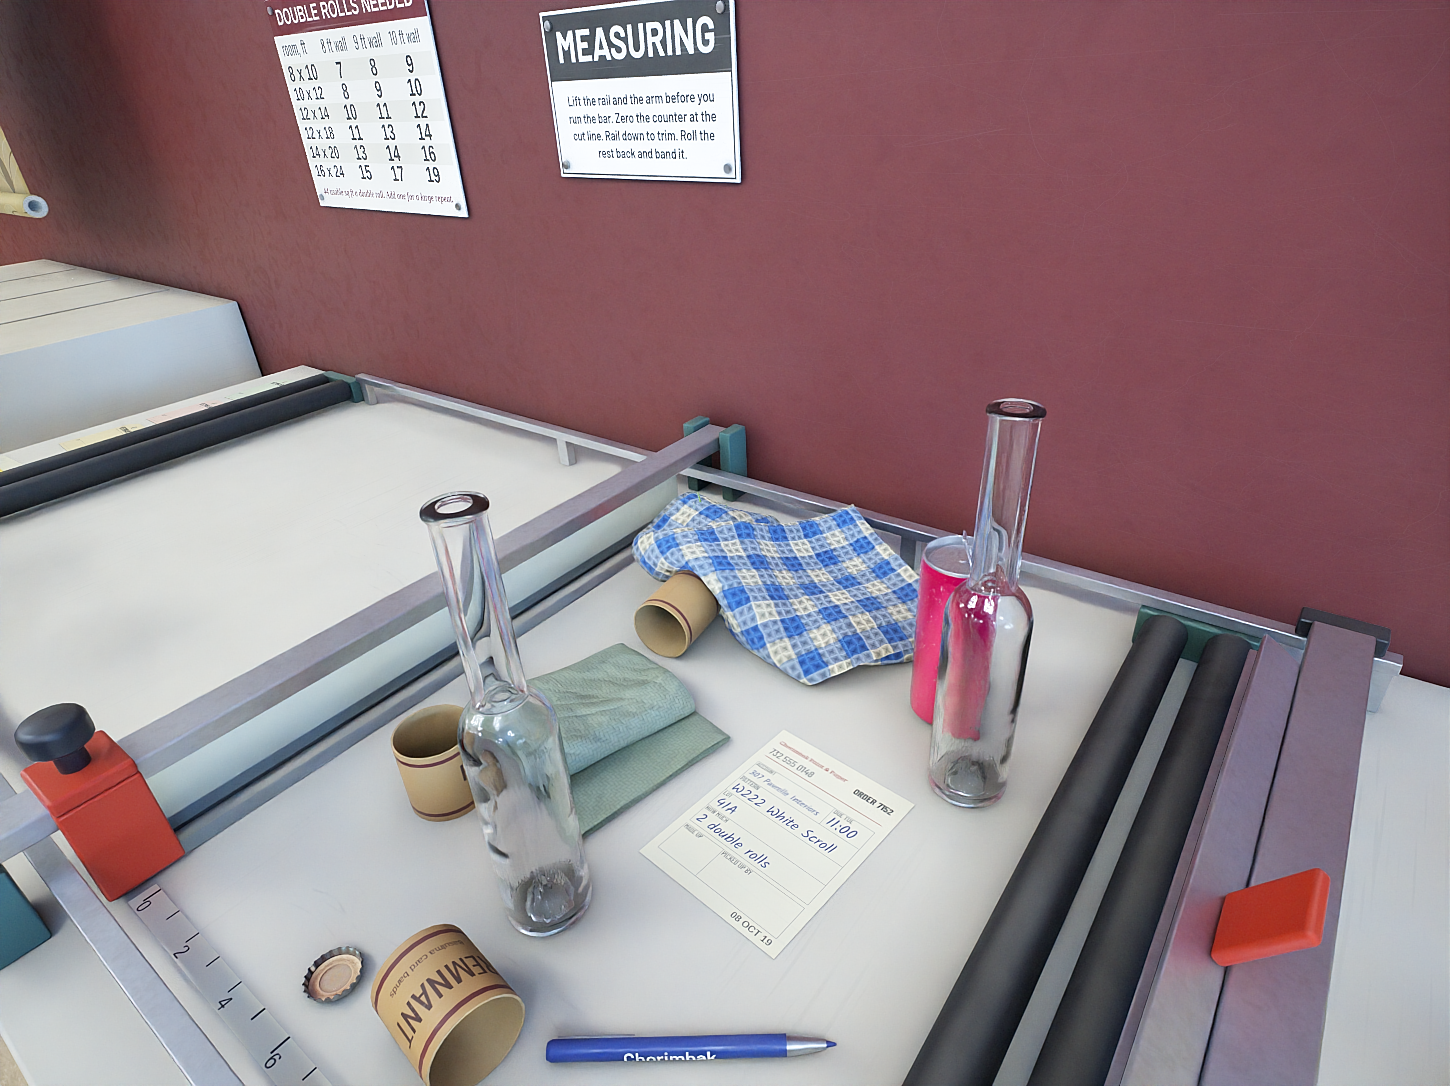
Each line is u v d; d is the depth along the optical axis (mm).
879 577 703
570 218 924
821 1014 414
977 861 488
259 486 1010
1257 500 624
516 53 869
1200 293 588
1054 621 688
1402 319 527
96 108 1521
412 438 1121
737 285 827
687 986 431
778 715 606
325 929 471
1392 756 542
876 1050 398
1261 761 459
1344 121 503
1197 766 494
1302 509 608
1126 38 550
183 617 763
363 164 1100
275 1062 407
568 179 901
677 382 934
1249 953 348
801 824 517
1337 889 391
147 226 1609
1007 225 647
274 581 811
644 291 905
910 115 655
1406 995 407
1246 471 620
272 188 1274
